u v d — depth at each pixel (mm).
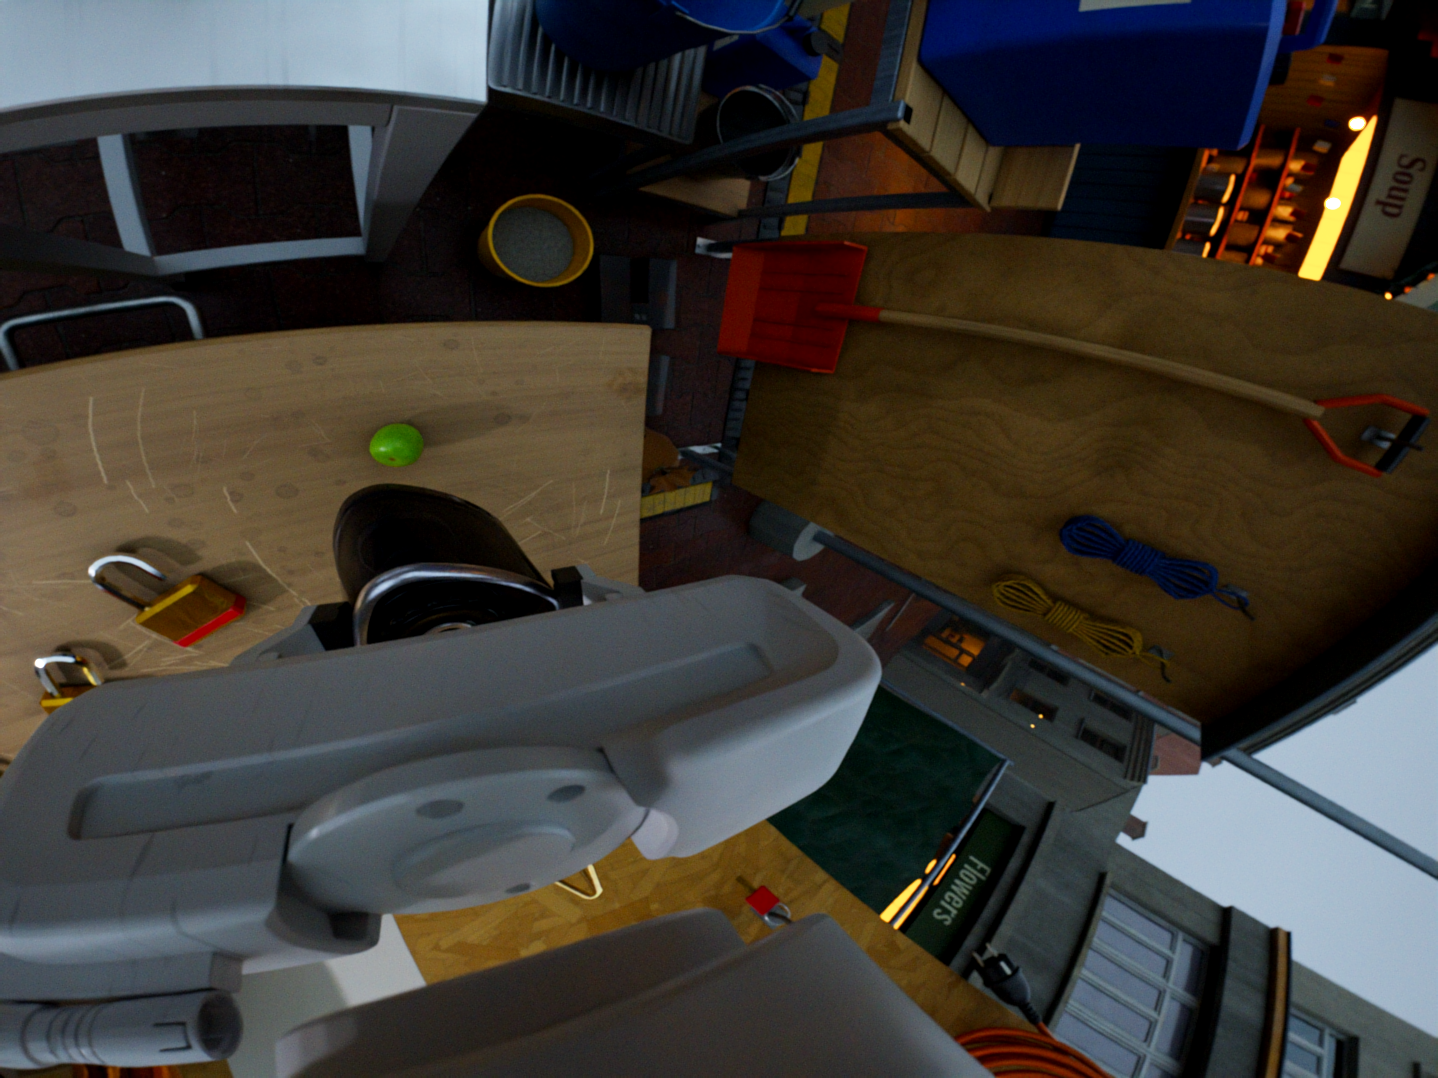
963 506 822
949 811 1628
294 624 101
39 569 99
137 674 148
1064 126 342
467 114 125
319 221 533
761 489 1270
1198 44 132
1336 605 363
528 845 53
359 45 74
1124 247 449
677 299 1145
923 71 306
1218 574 497
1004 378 674
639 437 313
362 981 177
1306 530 387
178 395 121
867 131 385
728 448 1676
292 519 184
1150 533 569
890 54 298
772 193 1071
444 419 213
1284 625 426
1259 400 375
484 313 849
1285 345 347
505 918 266
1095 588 662
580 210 821
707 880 329
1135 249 439
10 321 82
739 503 2003
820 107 912
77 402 92
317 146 442
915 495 899
